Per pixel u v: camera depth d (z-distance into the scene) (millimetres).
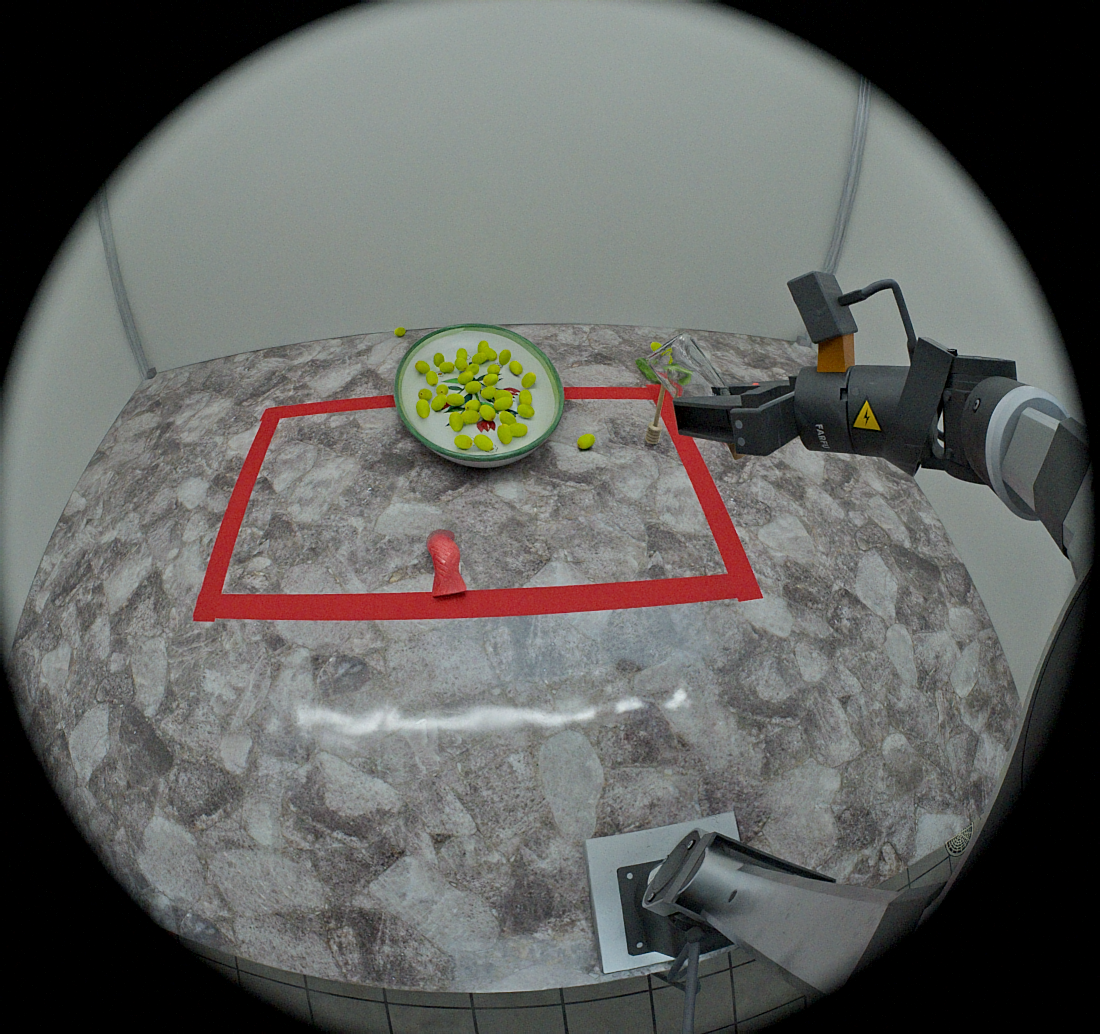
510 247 803
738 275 866
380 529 586
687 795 398
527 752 426
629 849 353
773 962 98
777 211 749
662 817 385
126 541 546
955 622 515
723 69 520
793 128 600
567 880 346
